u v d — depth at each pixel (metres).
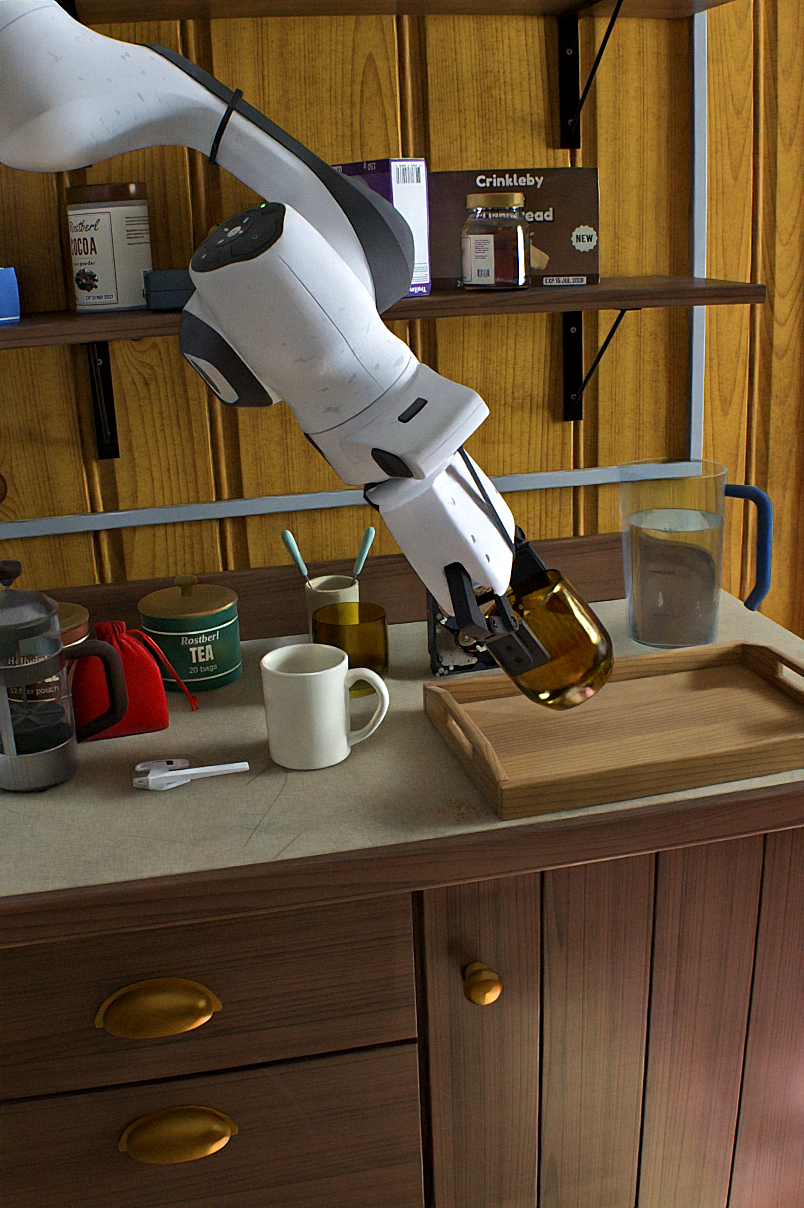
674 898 1.039
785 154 1.402
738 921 1.063
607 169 1.363
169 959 0.950
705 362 1.462
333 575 1.367
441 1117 1.060
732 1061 1.117
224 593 1.298
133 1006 0.938
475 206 1.172
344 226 0.801
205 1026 0.977
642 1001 1.068
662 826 0.986
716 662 1.257
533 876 0.999
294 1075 1.011
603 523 1.499
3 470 1.322
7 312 1.132
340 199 0.806
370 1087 1.032
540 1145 1.097
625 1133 1.116
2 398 1.298
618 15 1.290
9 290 1.128
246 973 0.969
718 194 1.400
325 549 1.432
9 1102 0.964
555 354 1.419
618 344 1.432
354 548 1.439
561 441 1.454
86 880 0.915
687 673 1.245
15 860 0.947
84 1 1.064
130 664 1.152
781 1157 1.177
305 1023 0.997
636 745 1.086
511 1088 1.067
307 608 1.340
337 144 1.292
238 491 1.390
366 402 0.741
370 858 0.936
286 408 1.370
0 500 1.332
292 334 0.714
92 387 1.310
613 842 0.980
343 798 1.032
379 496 0.799
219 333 0.763
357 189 0.807
